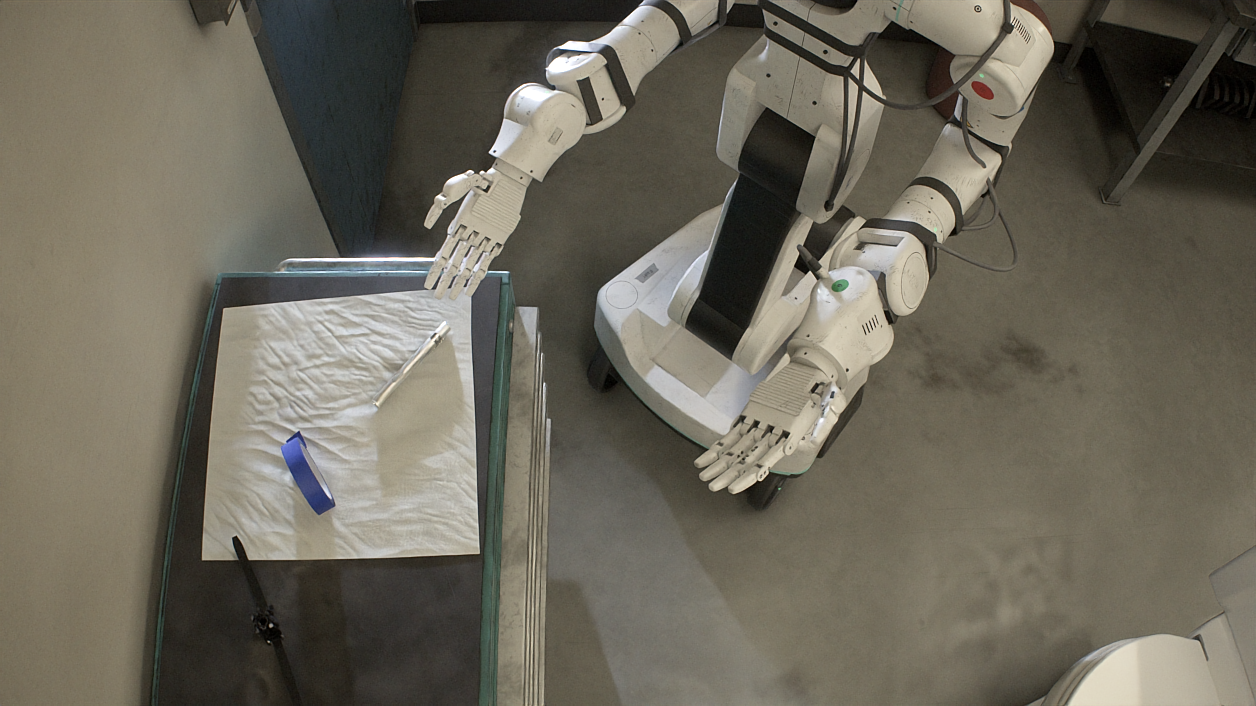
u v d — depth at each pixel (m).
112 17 0.896
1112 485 2.125
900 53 2.739
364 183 2.201
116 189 0.968
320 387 1.175
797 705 1.874
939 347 2.275
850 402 2.017
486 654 1.042
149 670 1.034
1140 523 2.081
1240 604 1.451
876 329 0.987
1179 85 2.049
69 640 0.838
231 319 1.214
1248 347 2.335
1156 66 2.465
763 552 2.025
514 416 1.231
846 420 2.078
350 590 1.061
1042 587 2.004
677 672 1.899
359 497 1.113
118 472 0.995
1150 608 1.981
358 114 2.097
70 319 0.876
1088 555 2.041
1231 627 1.489
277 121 1.541
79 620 0.867
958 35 0.885
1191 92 2.037
